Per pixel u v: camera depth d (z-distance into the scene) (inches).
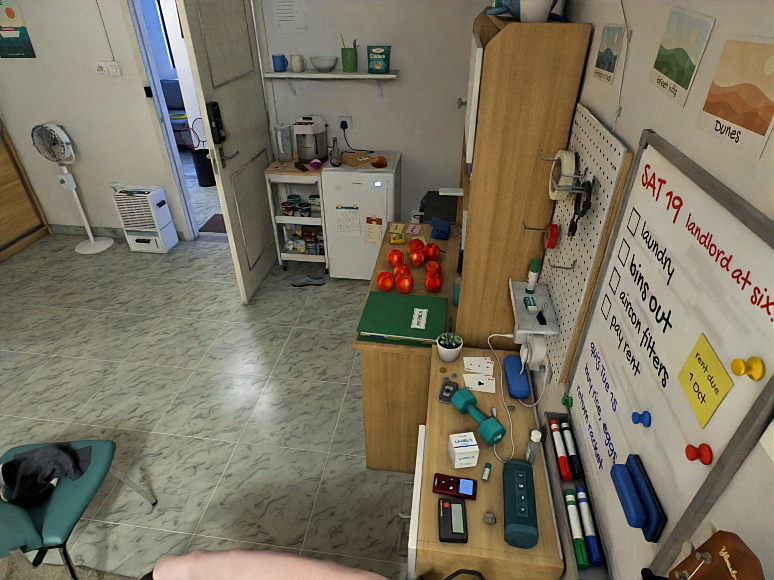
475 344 61.67
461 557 38.70
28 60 127.43
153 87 127.90
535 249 52.76
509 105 44.64
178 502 75.77
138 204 137.79
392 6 108.69
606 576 28.55
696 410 20.41
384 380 67.95
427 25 109.89
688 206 22.35
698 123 22.48
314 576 36.85
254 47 115.51
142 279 133.71
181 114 230.65
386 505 75.17
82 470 60.31
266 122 126.47
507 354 59.18
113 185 144.48
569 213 41.61
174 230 149.62
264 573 37.20
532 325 42.86
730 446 17.75
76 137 138.48
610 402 30.36
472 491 42.67
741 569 14.19
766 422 16.40
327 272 134.46
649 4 29.33
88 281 132.97
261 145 124.19
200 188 193.76
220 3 97.41
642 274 26.92
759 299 16.90
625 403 28.01
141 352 106.98
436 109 120.22
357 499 76.08
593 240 34.51
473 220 51.80
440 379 55.50
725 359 18.68
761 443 16.56
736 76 19.70
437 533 39.90
